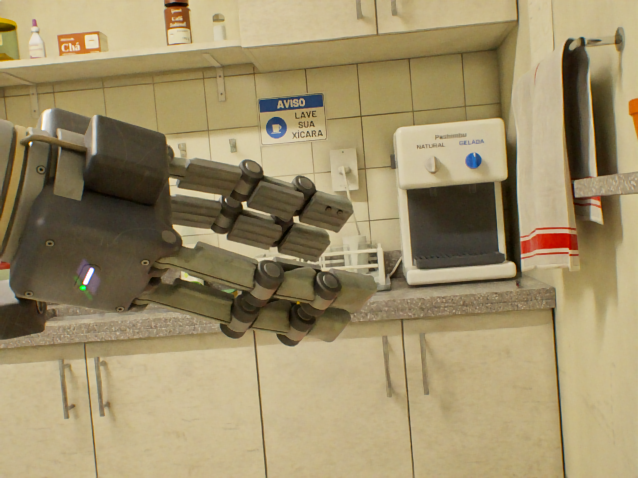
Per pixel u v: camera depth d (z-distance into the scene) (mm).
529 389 1699
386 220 2200
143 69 2168
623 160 1153
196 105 2220
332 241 2215
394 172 2191
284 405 1740
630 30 1083
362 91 2185
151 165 344
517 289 1677
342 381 1727
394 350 1715
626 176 846
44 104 2251
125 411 1767
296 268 386
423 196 1995
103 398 1768
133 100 2232
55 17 2241
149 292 368
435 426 1718
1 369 1782
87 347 1764
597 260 1329
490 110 2163
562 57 1205
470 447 1715
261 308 397
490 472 1715
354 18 1846
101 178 339
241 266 369
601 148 1257
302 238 455
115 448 1773
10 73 2085
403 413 1722
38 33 2064
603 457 1392
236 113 2213
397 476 1731
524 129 1443
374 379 1722
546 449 1704
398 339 1713
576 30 1351
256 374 1740
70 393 1773
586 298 1420
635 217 1120
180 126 2227
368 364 1721
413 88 2174
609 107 1200
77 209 333
